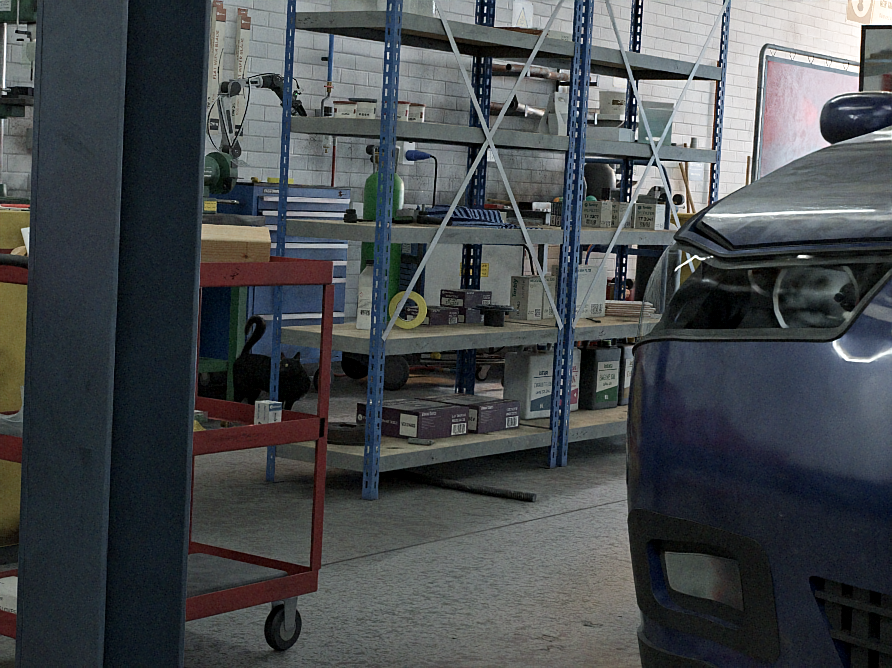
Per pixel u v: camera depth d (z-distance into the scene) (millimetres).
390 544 5169
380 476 6336
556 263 11033
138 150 2783
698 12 12162
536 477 6495
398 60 5754
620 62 6845
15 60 7539
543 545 5272
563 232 6634
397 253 9017
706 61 12314
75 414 2643
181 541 2761
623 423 7115
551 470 6673
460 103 10085
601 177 10719
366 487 6096
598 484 6413
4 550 4650
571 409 7299
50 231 2660
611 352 7444
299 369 7366
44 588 2697
